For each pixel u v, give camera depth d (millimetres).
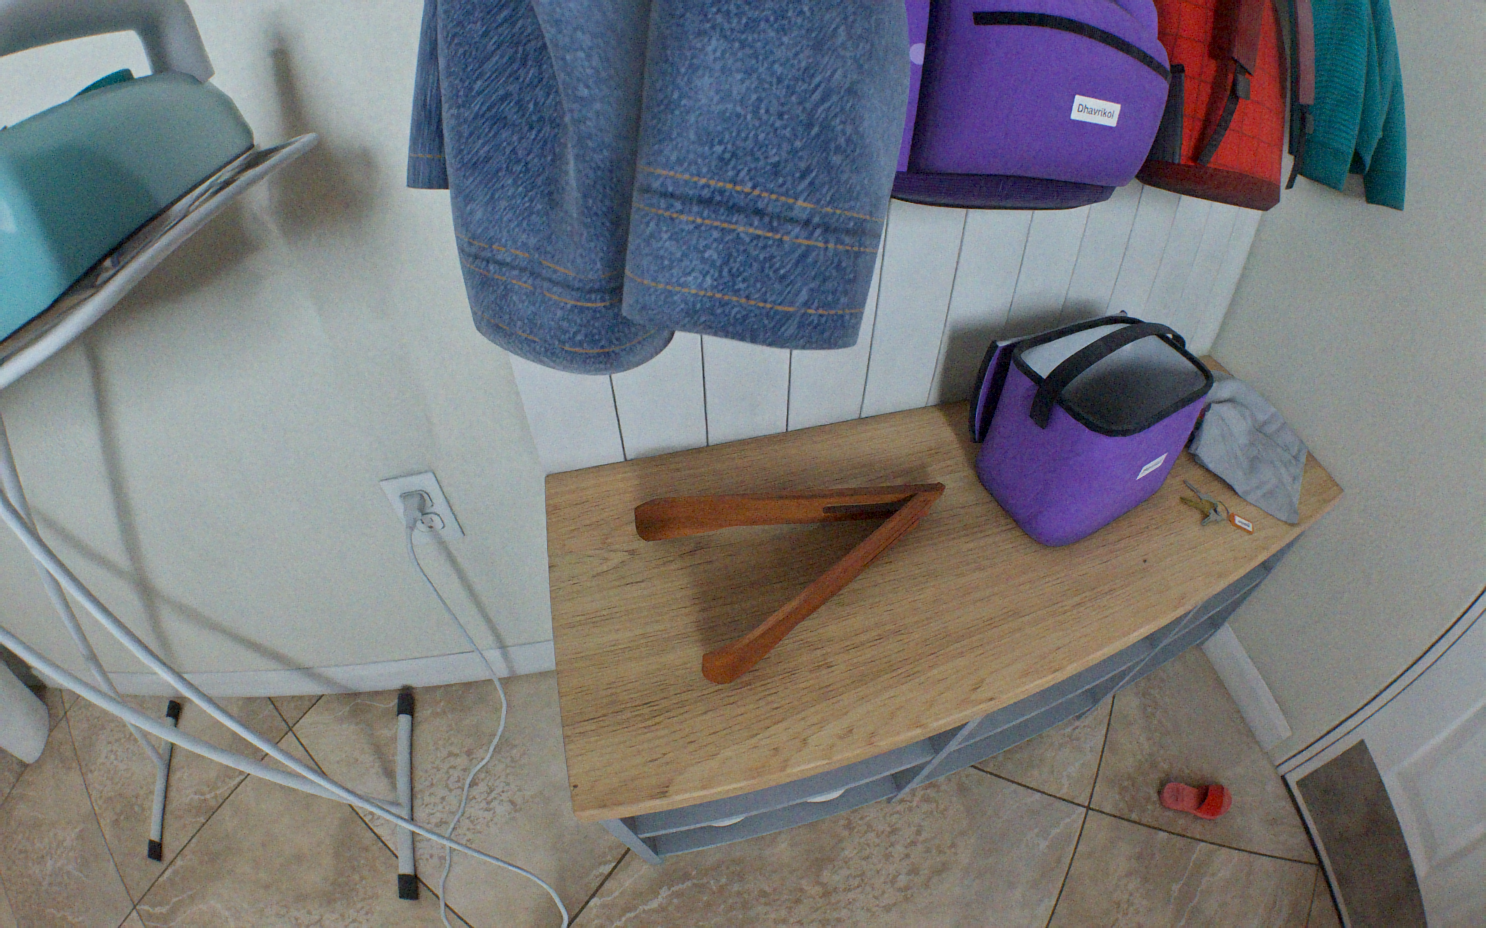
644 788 368
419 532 645
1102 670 605
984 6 235
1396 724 353
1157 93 267
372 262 433
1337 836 399
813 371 606
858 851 672
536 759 789
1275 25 267
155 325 384
